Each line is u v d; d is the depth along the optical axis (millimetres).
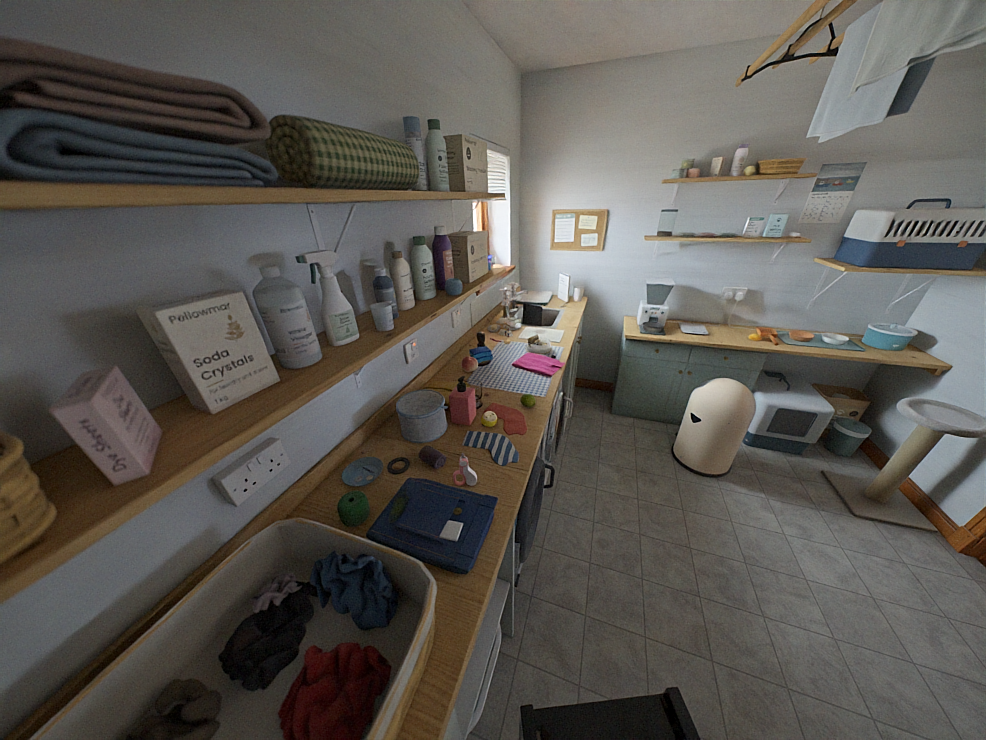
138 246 543
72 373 494
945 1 582
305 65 768
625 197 2298
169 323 491
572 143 2251
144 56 519
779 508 1886
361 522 837
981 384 1660
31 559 339
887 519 1784
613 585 1535
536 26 1577
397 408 1108
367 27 922
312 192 574
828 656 1285
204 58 590
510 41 1720
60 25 441
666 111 2015
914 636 1336
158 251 567
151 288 566
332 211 898
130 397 469
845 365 2341
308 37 765
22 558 341
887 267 1777
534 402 1274
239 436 515
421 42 1154
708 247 2276
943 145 1723
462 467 914
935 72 1623
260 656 571
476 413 1276
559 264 2668
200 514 692
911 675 1230
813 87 1775
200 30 579
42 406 472
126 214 524
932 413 1640
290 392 627
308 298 866
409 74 1118
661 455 2291
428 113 1253
